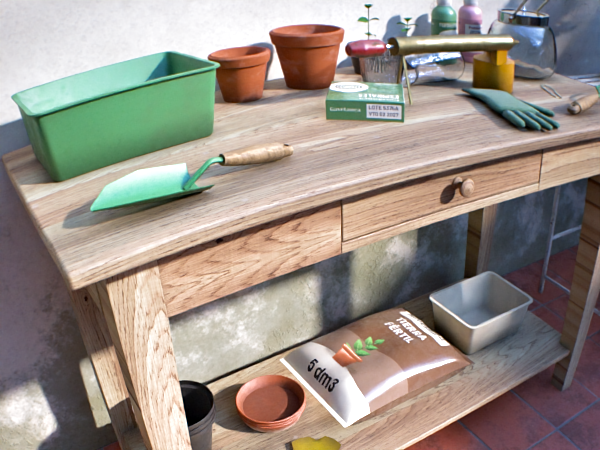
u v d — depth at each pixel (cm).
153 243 68.4
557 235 182.4
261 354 168.0
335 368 140.8
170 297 80.5
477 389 143.3
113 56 103.1
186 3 103.1
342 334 147.3
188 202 75.3
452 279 191.2
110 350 126.1
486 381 145.1
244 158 78.4
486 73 106.7
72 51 98.4
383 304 181.3
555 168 105.2
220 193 76.6
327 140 88.8
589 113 102.3
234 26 110.9
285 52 106.2
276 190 76.0
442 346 144.7
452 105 102.1
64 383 140.9
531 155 99.8
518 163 99.3
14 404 136.6
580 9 150.7
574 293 142.1
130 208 75.7
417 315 165.7
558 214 201.9
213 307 151.0
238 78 102.8
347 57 127.6
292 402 141.5
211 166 83.7
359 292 173.4
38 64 96.6
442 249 180.8
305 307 166.4
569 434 149.0
